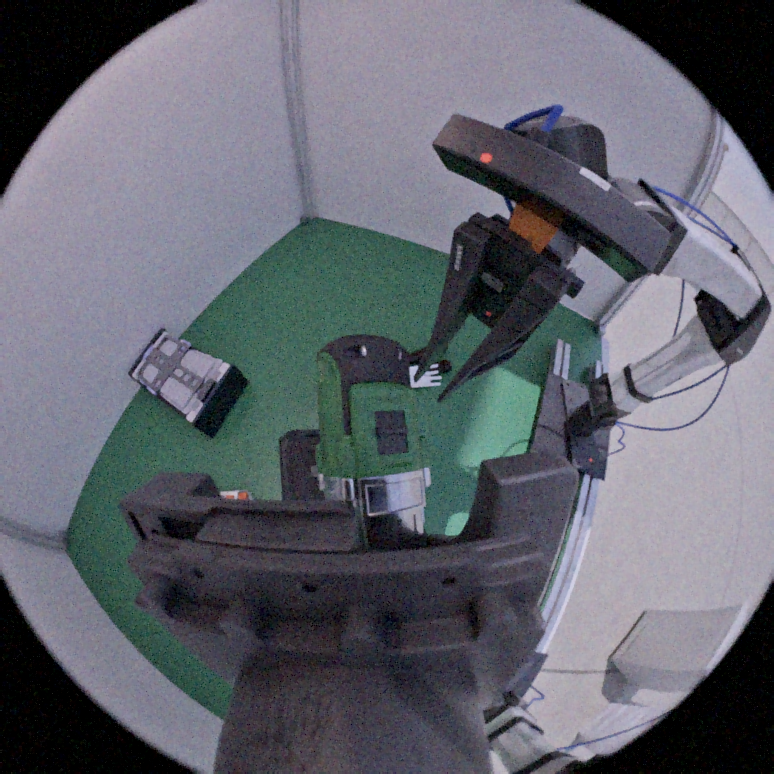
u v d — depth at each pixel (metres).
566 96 0.290
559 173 0.087
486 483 0.056
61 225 0.207
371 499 0.125
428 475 0.147
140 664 0.226
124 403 0.523
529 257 0.132
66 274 0.269
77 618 0.178
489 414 0.570
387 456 0.133
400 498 0.129
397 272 0.759
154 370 0.501
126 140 0.231
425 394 0.586
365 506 0.124
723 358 0.185
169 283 0.535
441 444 0.537
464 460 0.524
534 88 0.311
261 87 0.403
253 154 0.543
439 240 0.788
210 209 0.535
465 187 0.606
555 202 0.093
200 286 0.633
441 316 0.185
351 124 0.555
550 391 0.549
